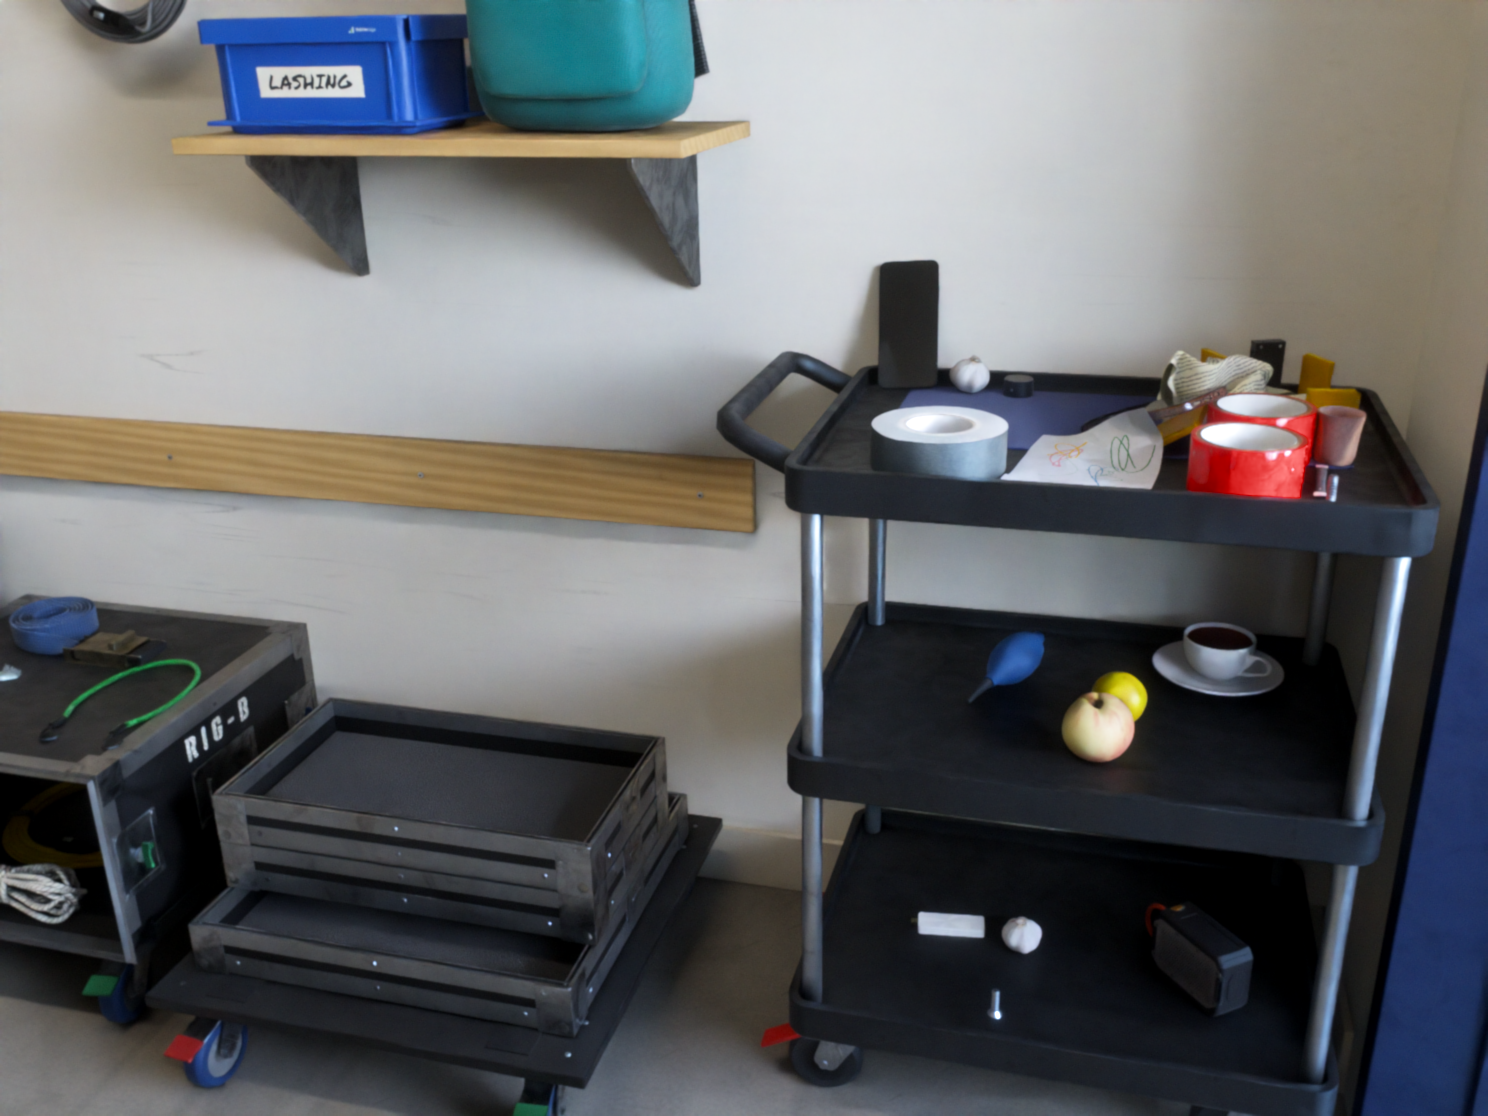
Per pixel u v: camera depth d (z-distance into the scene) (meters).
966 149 1.785
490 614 2.239
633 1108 1.814
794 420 1.980
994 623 1.975
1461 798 1.505
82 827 2.214
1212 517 1.368
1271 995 1.757
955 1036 1.677
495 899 1.800
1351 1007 1.810
